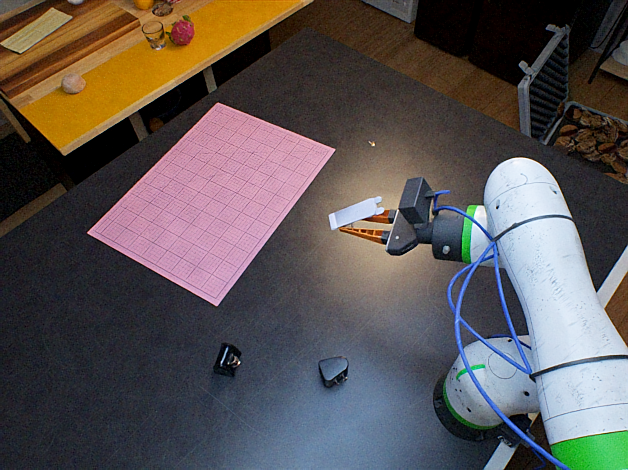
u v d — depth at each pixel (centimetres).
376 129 151.6
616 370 51.9
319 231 131.0
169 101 223.1
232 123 155.4
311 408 105.2
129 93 156.3
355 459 99.2
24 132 180.2
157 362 112.4
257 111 158.4
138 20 175.4
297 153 146.9
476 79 290.0
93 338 116.4
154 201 138.8
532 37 253.6
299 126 153.7
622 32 283.3
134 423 105.0
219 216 134.8
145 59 165.9
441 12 283.3
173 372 110.9
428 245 127.1
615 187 135.2
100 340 116.0
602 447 48.7
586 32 270.9
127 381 110.2
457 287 120.0
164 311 119.6
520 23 253.4
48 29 172.0
